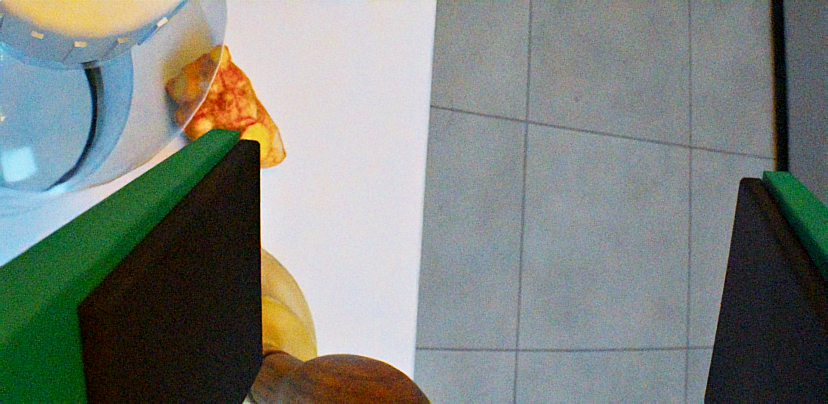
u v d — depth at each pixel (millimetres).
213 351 68
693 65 1473
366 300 333
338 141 342
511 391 1173
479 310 1178
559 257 1260
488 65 1274
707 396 80
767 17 1594
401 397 172
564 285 1253
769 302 64
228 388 72
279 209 324
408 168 354
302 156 334
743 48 1543
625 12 1423
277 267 311
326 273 327
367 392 176
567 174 1299
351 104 348
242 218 75
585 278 1274
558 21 1353
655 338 1312
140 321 54
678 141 1420
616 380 1260
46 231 281
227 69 297
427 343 1130
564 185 1292
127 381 51
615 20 1409
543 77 1316
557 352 1222
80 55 113
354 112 348
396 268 342
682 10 1488
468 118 1238
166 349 58
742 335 71
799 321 57
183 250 61
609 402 1245
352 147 344
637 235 1337
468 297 1175
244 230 76
